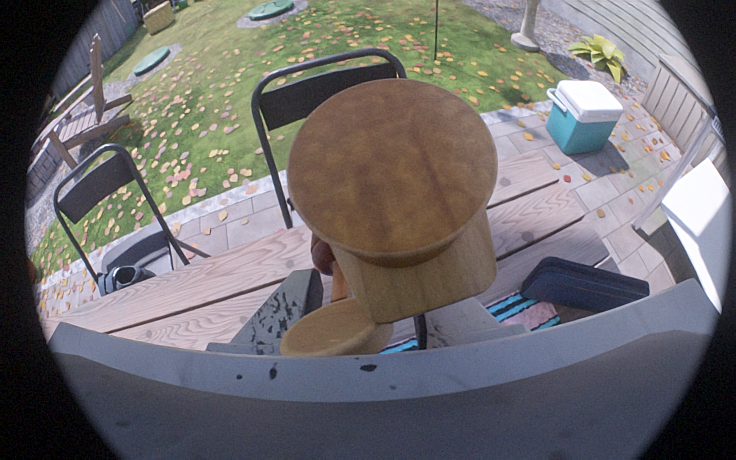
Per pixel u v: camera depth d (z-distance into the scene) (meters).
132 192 1.606
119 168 0.716
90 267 0.737
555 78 1.976
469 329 0.066
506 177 0.543
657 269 1.128
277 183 0.833
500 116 1.716
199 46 2.745
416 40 2.276
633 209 1.328
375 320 0.052
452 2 2.842
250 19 2.919
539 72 2.012
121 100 2.218
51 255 1.371
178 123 1.933
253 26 2.795
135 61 3.039
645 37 1.798
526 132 1.643
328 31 2.477
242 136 1.756
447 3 2.817
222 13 3.376
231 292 0.453
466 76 1.959
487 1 2.912
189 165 1.660
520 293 0.412
